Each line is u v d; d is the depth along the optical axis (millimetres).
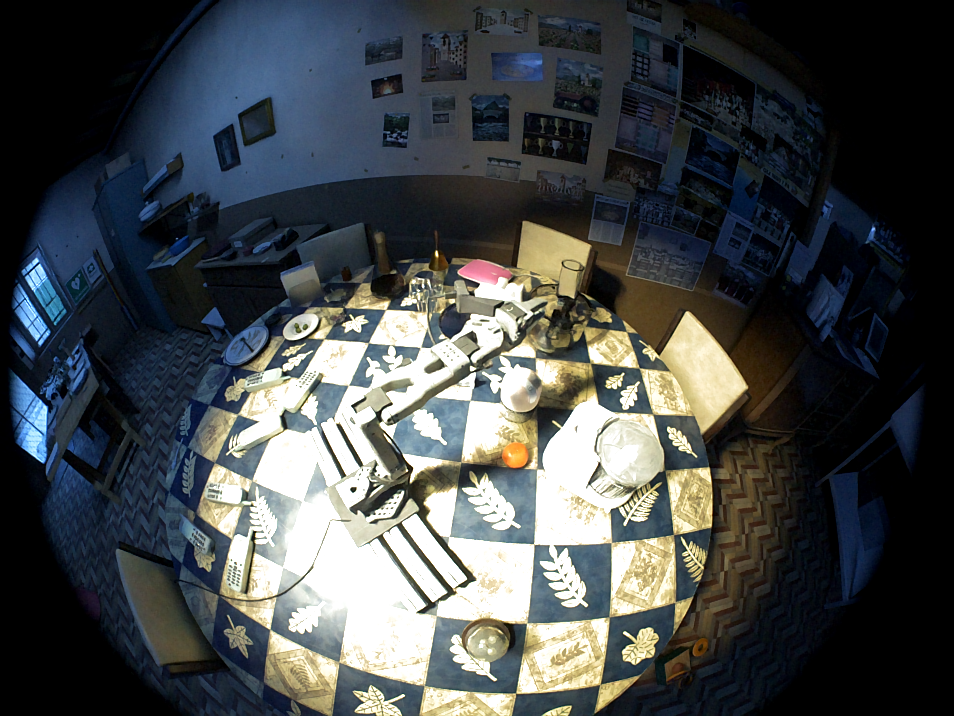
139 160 863
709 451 1285
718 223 891
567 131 863
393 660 295
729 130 553
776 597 501
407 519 463
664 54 437
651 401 662
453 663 299
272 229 1428
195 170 1131
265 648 251
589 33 490
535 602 378
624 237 1129
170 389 1561
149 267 1466
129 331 2076
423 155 1069
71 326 923
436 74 769
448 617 363
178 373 1682
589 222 1132
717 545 900
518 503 511
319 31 546
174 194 1281
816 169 355
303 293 923
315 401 666
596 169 948
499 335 400
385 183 1198
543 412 651
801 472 998
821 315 594
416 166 1114
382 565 401
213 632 226
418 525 455
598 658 280
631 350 787
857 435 838
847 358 530
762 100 331
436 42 645
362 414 316
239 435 559
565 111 801
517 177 1068
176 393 1539
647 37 405
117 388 1211
